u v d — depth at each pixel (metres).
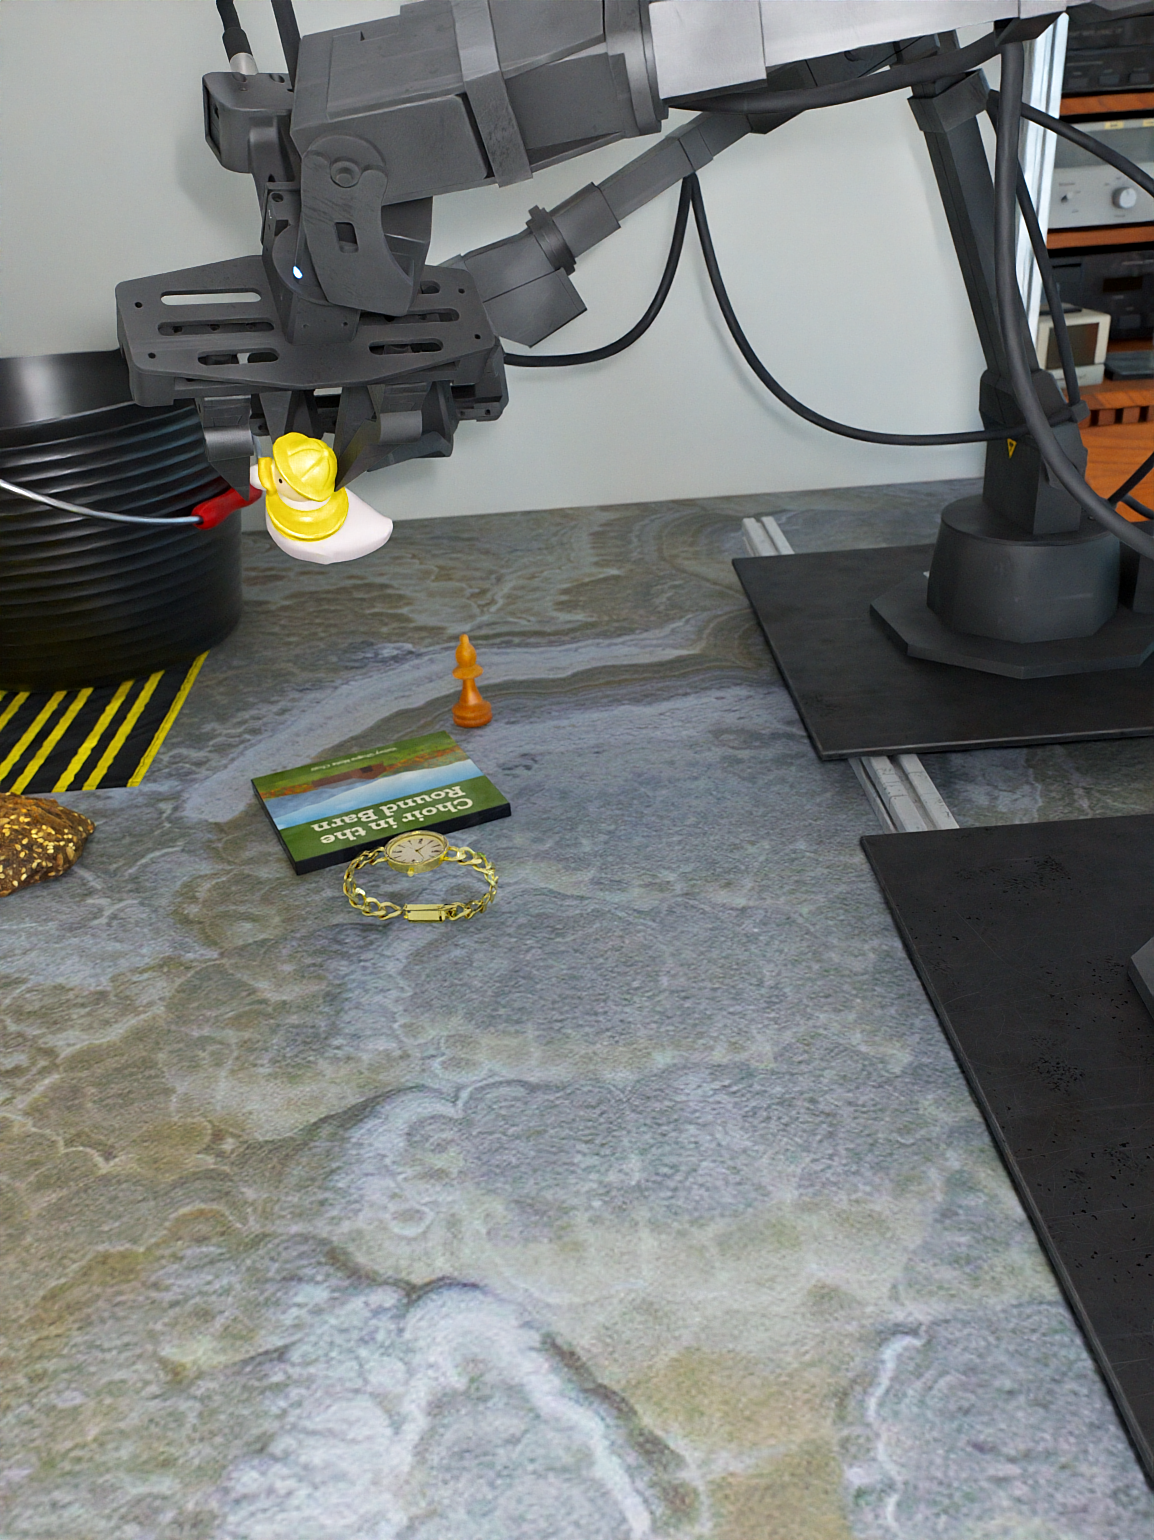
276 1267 0.527
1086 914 0.646
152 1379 0.484
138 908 0.771
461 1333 0.494
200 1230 0.547
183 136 1.255
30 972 0.720
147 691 1.057
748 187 1.298
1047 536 0.902
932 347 1.379
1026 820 0.797
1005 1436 0.444
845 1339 0.481
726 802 0.840
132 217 1.286
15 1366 0.493
